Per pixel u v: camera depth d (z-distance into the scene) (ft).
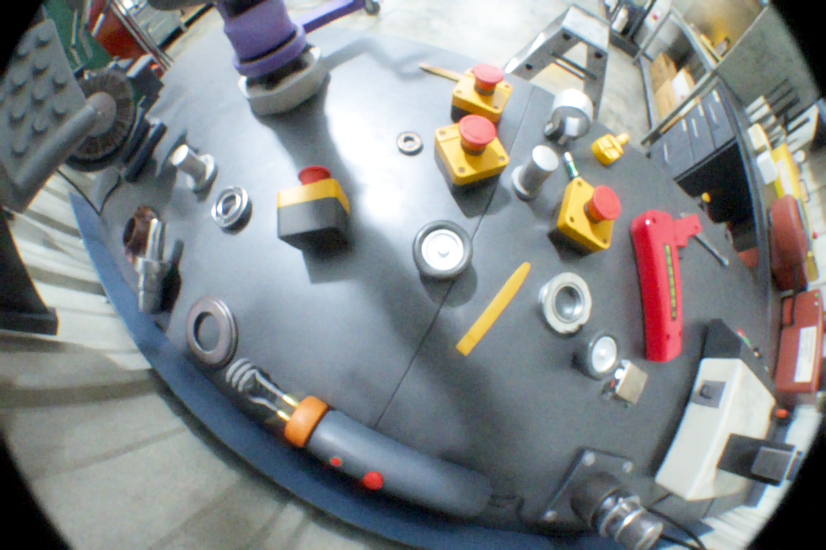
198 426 0.739
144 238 1.008
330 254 1.002
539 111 1.150
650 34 4.316
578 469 0.741
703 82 2.085
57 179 1.027
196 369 0.898
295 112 1.169
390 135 1.115
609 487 0.588
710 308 0.891
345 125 1.135
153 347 0.770
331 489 0.699
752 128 1.220
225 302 0.958
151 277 0.843
